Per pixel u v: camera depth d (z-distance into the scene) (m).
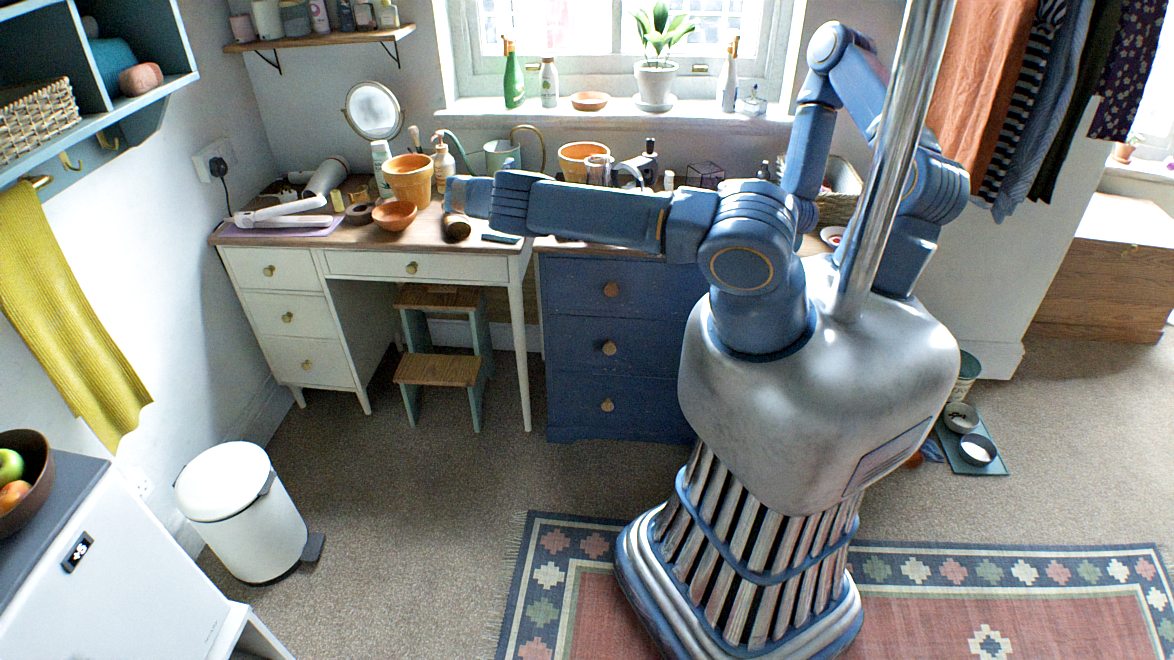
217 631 1.055
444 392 2.115
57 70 0.921
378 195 1.732
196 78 1.167
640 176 1.477
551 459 1.854
